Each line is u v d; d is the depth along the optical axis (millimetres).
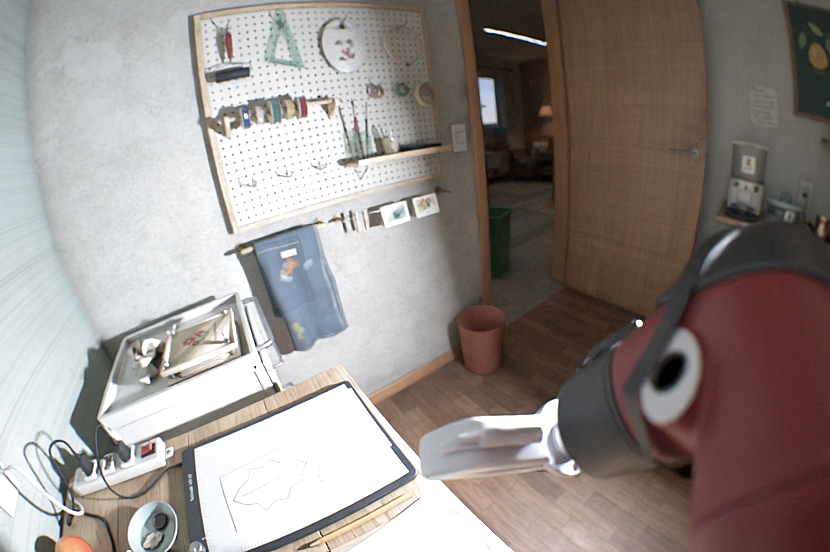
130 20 474
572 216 1968
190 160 754
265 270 912
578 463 164
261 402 525
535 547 768
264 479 368
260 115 747
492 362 1516
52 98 405
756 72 808
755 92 862
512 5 2554
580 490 920
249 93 773
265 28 719
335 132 972
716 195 1264
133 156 643
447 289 1518
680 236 1406
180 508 312
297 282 995
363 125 1019
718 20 830
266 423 468
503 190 5303
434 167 1241
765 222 90
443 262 1452
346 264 1174
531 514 881
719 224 1024
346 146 1010
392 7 905
